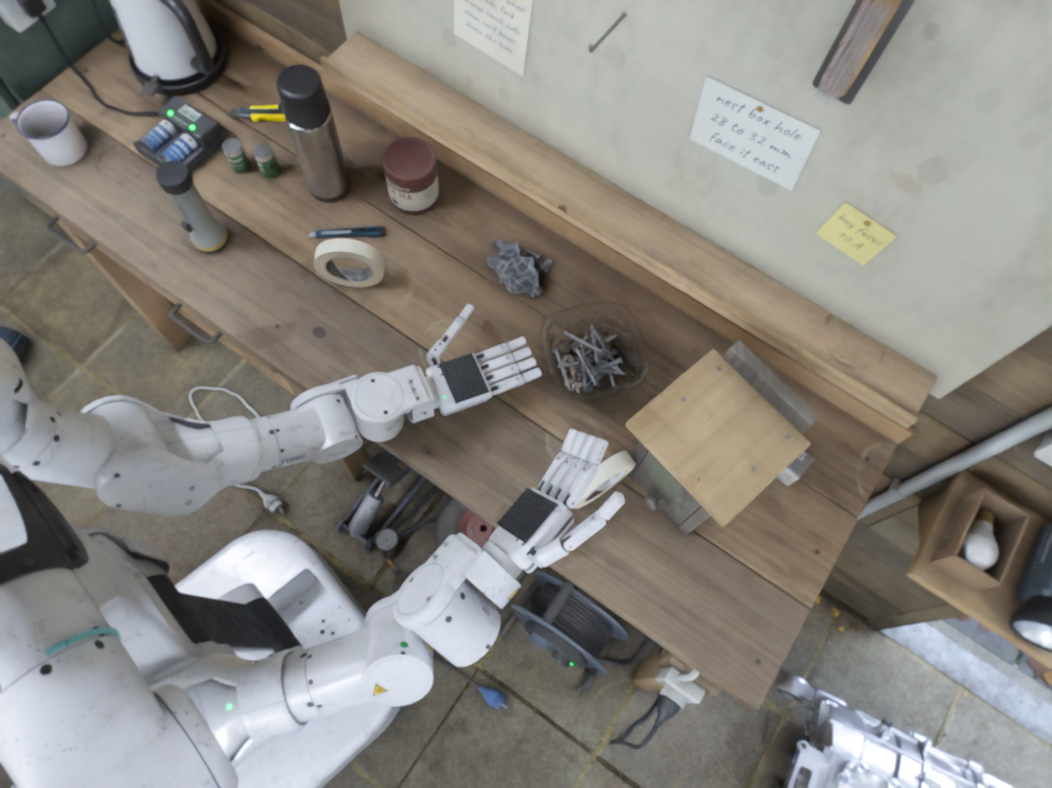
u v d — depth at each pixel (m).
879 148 0.842
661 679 1.361
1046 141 0.728
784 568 1.187
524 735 1.878
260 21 1.465
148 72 1.433
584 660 1.759
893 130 0.815
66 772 0.536
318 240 1.362
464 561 0.806
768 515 1.217
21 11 1.331
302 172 1.415
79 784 0.539
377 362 1.279
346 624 1.747
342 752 1.505
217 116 1.453
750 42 0.835
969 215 0.841
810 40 0.791
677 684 1.330
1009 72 0.698
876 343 1.089
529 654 1.952
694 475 0.971
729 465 0.979
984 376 1.057
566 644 1.729
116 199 1.371
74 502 2.031
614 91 1.015
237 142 1.360
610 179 1.166
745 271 1.123
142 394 2.156
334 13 1.301
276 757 1.494
